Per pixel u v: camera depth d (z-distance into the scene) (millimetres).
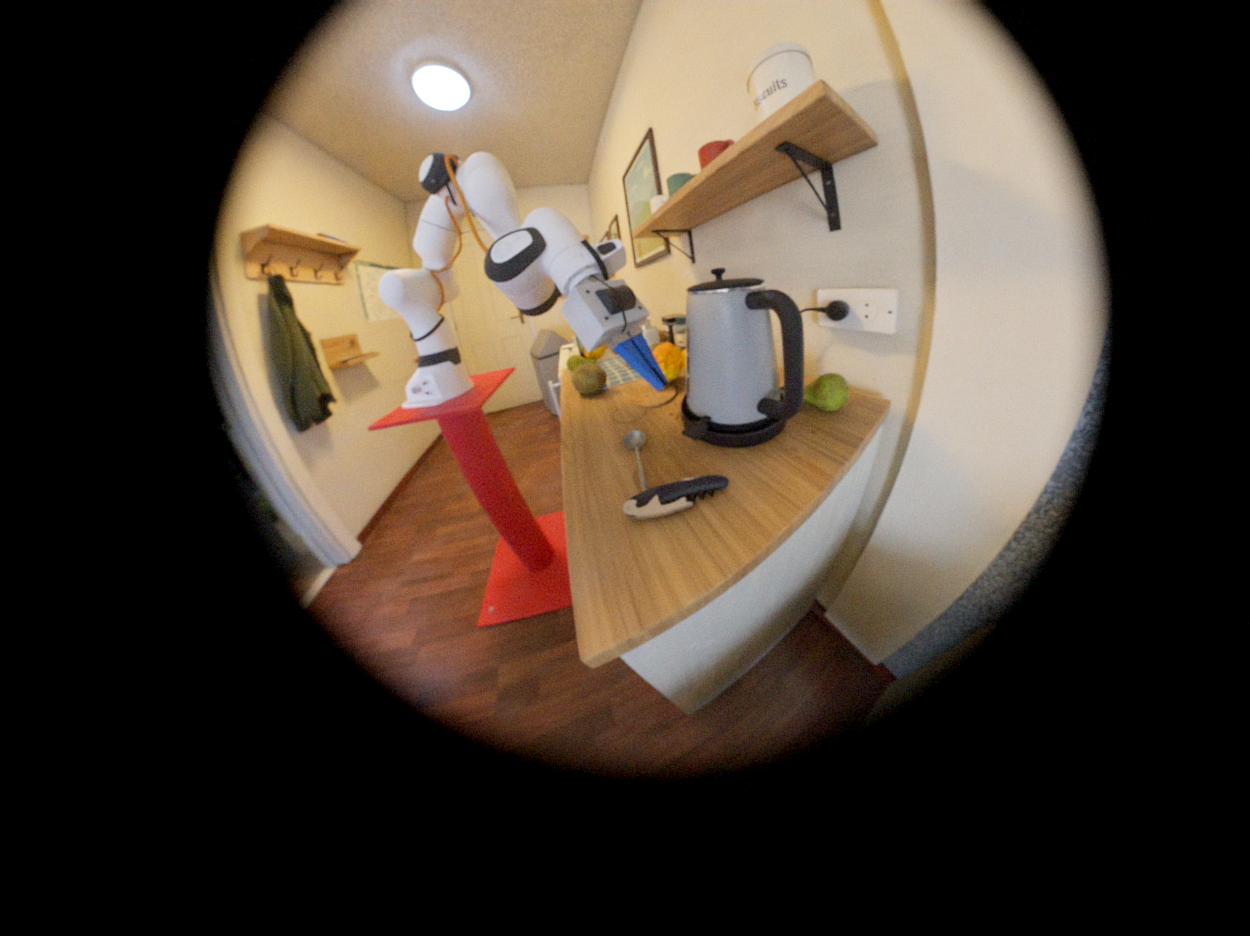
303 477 428
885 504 283
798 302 429
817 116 184
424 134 935
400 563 546
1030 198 91
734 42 355
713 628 142
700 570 132
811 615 403
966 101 110
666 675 129
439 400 470
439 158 334
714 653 165
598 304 297
